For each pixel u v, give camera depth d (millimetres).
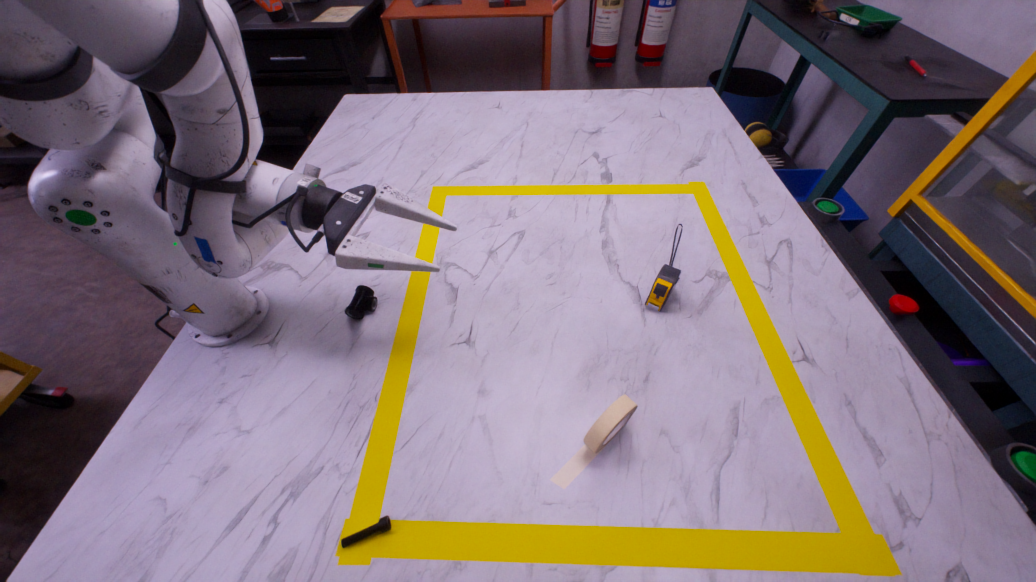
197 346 626
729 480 479
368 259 465
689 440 512
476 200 860
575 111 1123
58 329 1553
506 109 1142
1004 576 412
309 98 2366
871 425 519
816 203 856
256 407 556
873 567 420
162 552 444
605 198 854
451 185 899
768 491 470
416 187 897
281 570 431
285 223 486
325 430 532
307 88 2319
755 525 448
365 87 1703
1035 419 571
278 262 747
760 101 1840
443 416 541
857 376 565
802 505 460
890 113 896
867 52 1052
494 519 458
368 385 574
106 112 405
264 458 510
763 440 509
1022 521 444
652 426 525
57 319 1586
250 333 640
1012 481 492
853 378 563
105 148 451
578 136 1031
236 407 557
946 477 476
